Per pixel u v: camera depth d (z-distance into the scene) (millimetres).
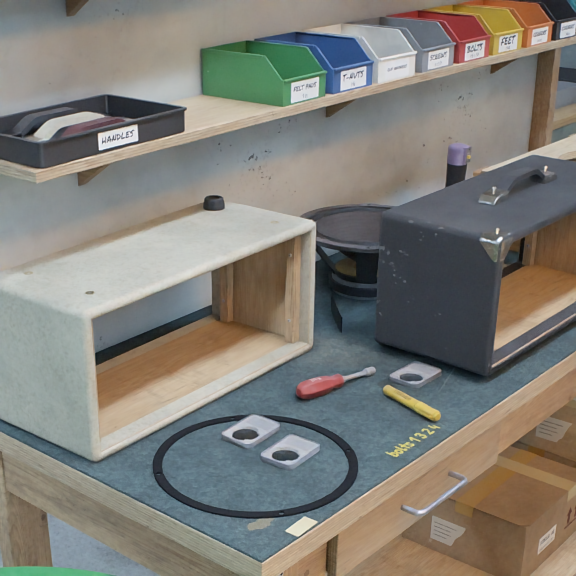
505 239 1749
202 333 2053
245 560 1444
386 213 1880
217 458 1665
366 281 2215
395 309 1936
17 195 1773
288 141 2241
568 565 2648
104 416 1759
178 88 1964
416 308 1903
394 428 1737
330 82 1977
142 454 1681
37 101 1742
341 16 2240
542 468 2744
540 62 2912
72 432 1659
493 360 1879
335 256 2479
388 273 1918
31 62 1709
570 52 4537
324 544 1596
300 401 1830
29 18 1680
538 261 2302
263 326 2058
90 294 1598
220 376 1883
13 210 1777
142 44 1867
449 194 1969
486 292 1792
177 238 1822
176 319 2163
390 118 2485
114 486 1598
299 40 2138
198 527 1496
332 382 1847
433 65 2195
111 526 1700
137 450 1693
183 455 1675
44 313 1597
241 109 1882
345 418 1772
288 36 2125
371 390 1861
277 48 2000
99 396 1825
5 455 1848
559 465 2755
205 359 1948
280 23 2109
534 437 2834
